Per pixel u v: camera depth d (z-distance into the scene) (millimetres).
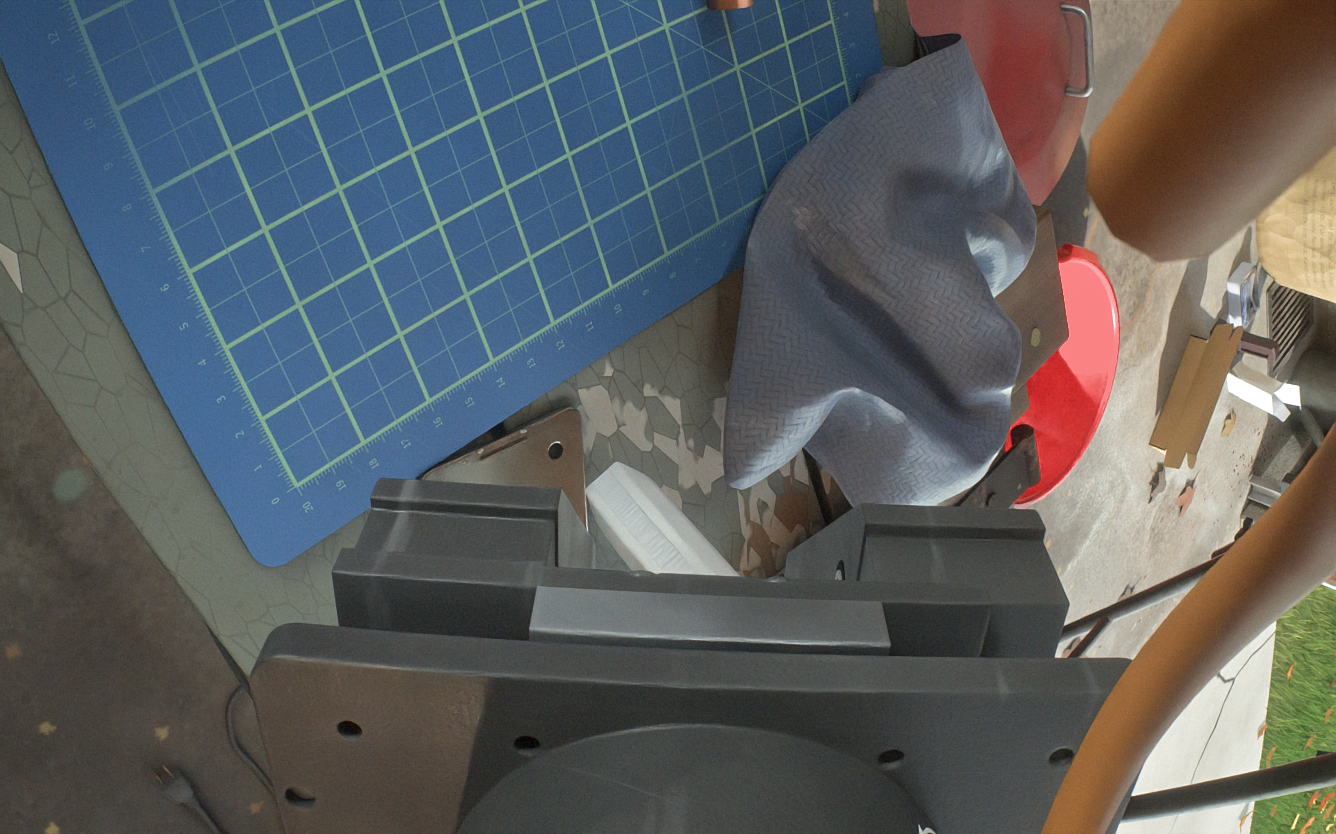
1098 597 2274
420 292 354
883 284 422
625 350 416
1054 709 121
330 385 342
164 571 1010
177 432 316
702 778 114
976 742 123
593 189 384
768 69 418
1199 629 60
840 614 131
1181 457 2096
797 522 505
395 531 146
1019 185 512
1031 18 970
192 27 283
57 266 279
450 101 341
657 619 128
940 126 432
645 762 116
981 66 942
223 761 1101
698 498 461
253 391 326
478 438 386
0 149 260
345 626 135
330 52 311
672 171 403
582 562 203
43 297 279
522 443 394
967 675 122
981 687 120
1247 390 2358
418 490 151
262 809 1147
